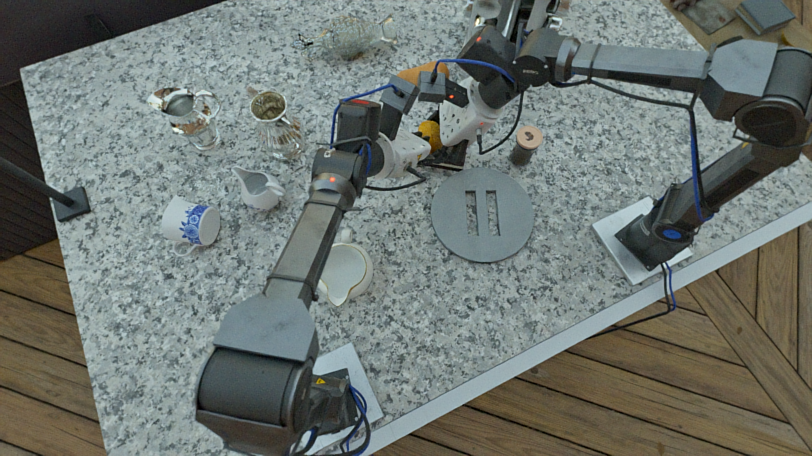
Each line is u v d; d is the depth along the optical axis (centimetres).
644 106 98.8
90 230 87.9
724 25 186.1
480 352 79.6
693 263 86.0
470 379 82.0
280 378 35.3
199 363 78.8
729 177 59.4
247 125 96.8
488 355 79.4
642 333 160.4
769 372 155.7
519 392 153.1
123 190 91.1
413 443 147.2
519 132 86.6
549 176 92.5
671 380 154.6
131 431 74.9
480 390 77.6
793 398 152.7
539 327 81.2
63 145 94.8
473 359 79.2
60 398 152.1
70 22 104.7
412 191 91.2
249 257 85.9
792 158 52.4
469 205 90.0
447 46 104.9
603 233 86.5
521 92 65.6
